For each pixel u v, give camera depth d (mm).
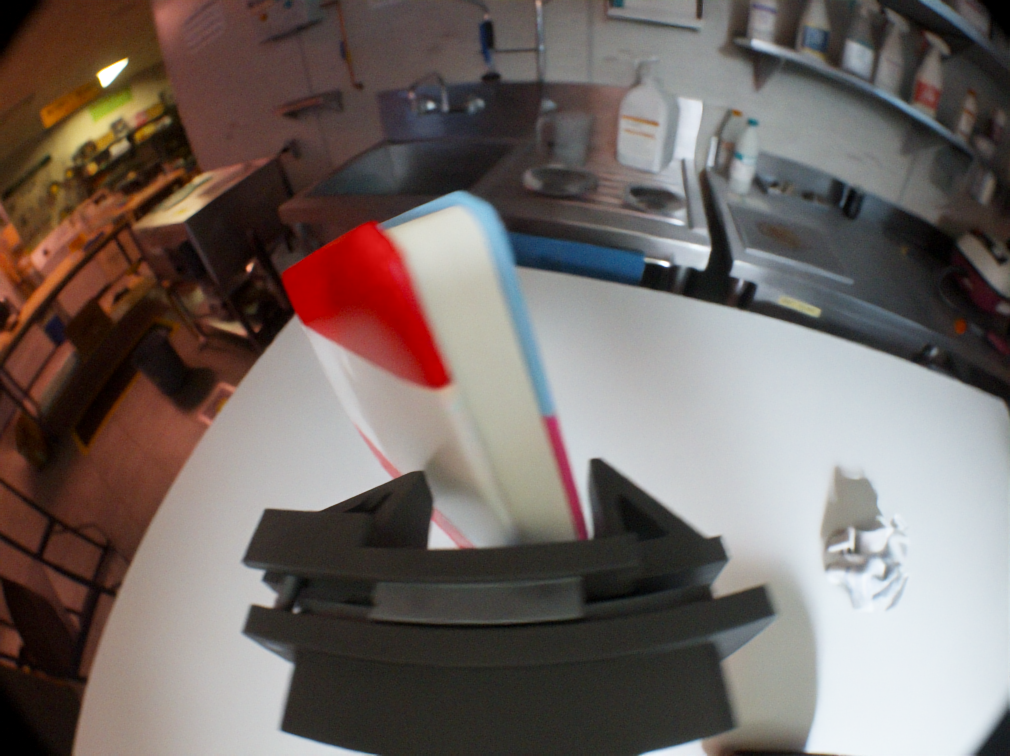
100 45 1287
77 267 1497
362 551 70
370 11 928
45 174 2371
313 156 1524
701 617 52
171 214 1260
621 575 65
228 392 1709
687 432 447
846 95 657
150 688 220
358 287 78
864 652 227
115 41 1475
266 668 277
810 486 377
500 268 79
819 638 258
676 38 786
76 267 1488
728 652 61
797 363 505
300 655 53
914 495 331
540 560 67
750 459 414
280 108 1207
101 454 1448
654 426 457
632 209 827
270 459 450
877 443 396
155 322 2240
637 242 739
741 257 689
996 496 268
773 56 618
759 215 808
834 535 330
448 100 1161
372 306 76
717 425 449
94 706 159
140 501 1279
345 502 99
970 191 446
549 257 786
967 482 309
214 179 1495
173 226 1185
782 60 567
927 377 458
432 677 51
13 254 1501
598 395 492
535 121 1145
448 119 1223
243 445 465
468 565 67
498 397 88
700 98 909
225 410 507
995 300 475
